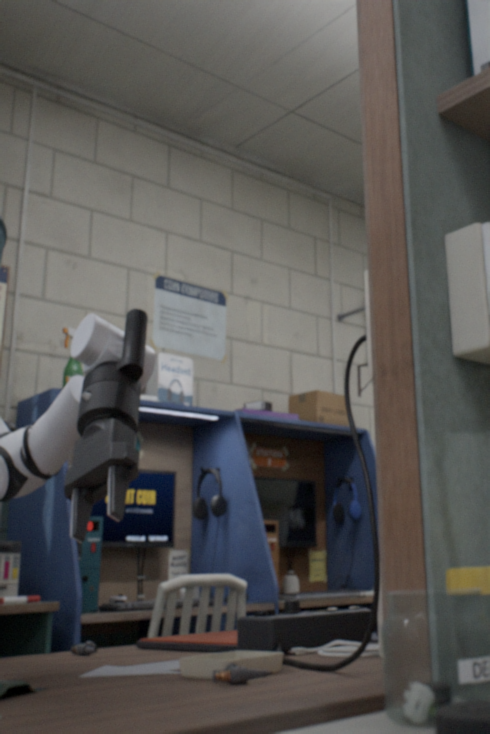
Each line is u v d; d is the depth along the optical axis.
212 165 4.252
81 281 3.566
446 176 0.693
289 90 3.872
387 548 0.599
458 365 0.644
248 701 0.564
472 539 0.607
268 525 3.458
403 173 0.659
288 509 3.939
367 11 0.726
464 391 0.642
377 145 0.685
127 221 3.806
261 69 3.704
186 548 3.596
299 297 4.476
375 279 0.659
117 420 1.154
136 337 1.232
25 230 3.437
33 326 3.365
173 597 2.567
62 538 2.761
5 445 1.303
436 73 0.719
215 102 3.945
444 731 0.390
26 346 3.324
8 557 2.657
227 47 3.541
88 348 1.223
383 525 0.606
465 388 0.644
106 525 3.269
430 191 0.671
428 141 0.686
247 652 0.764
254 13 3.335
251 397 4.082
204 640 0.989
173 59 3.608
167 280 3.884
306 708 0.531
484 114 0.707
